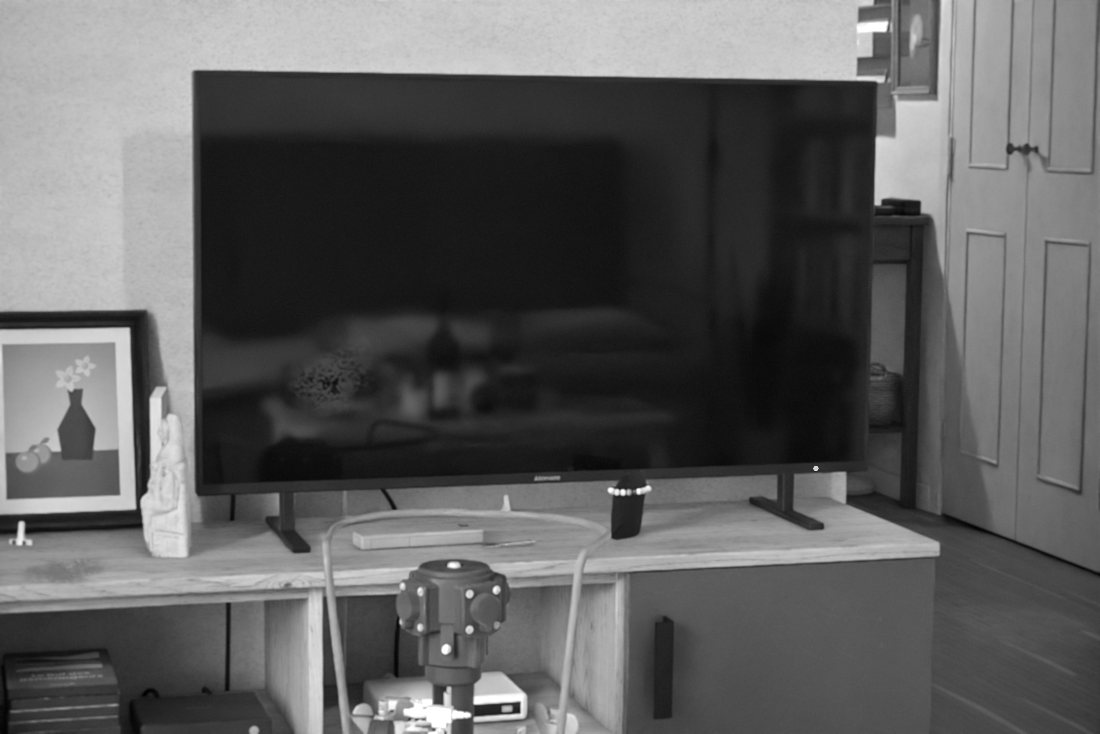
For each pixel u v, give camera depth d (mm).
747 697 2945
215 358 2917
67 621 3108
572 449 3069
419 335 2990
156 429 2910
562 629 3140
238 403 2932
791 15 3310
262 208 2913
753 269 3114
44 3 3008
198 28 3069
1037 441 5789
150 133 3066
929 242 6382
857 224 3151
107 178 3057
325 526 3067
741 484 3370
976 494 6137
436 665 2494
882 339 6703
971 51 6097
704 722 2932
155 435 2911
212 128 2883
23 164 3023
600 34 3230
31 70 3013
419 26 3155
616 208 3048
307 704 2807
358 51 3134
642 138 3048
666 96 3051
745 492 3373
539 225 3020
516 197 3007
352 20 3127
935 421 6360
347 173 2939
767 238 3115
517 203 3008
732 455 3136
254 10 3087
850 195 3143
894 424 6479
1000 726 4123
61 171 3038
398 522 3103
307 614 2792
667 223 3071
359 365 2972
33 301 3047
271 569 2770
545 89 3002
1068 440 5644
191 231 3097
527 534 3022
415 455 3007
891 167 6616
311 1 3108
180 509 2830
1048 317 5729
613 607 2910
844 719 2988
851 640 2978
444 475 3022
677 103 3056
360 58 3136
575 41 3221
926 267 6404
